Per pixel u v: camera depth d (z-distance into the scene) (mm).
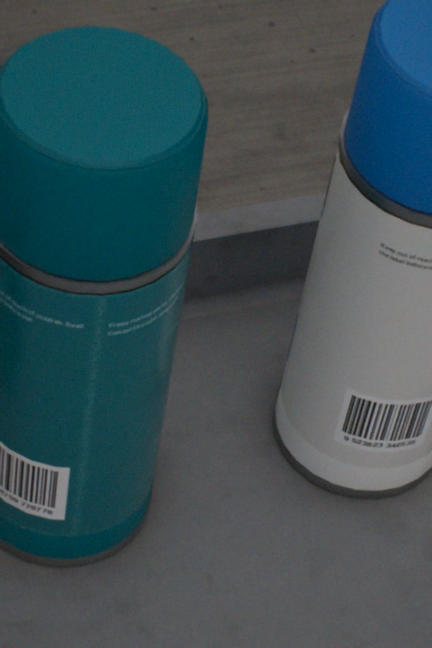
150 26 2096
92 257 541
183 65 547
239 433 712
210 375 729
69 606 652
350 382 653
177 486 692
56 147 517
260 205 738
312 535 685
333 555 681
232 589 665
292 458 702
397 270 605
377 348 635
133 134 525
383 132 574
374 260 607
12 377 591
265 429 715
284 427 700
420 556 685
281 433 705
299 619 661
